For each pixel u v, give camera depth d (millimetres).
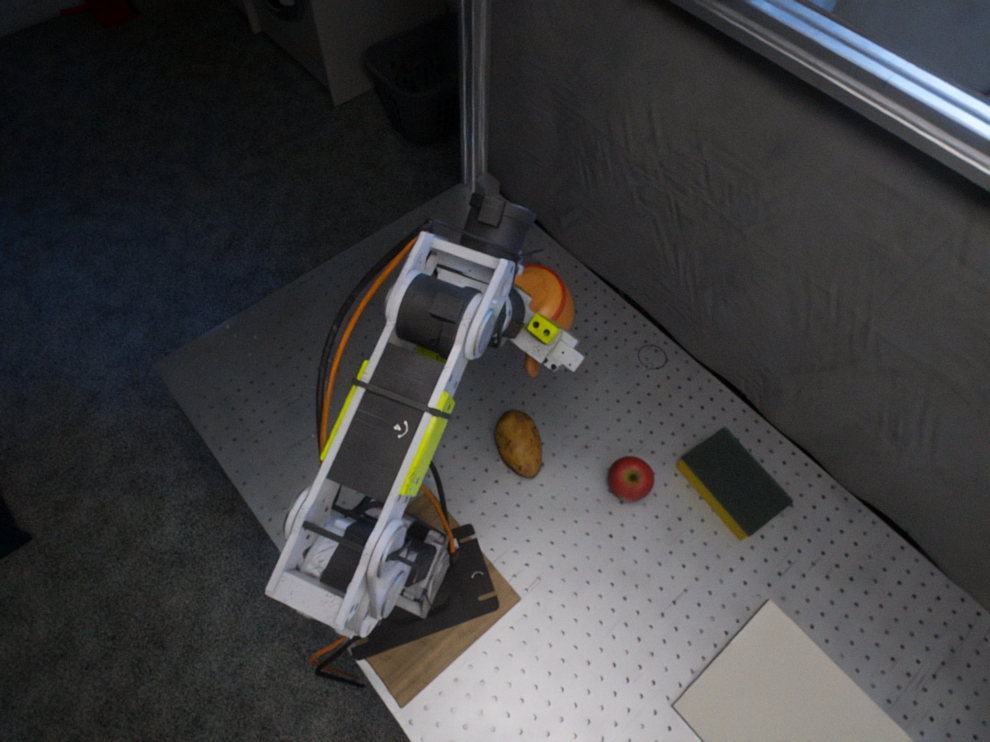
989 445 740
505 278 498
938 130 555
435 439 478
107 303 1990
